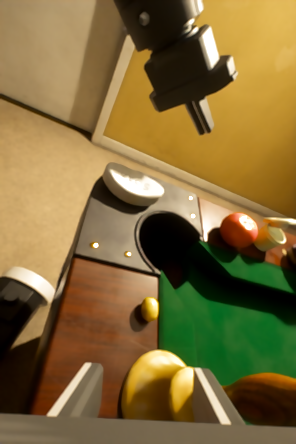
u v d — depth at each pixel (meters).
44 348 0.215
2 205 1.096
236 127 1.571
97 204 0.316
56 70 1.393
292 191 2.031
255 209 2.210
